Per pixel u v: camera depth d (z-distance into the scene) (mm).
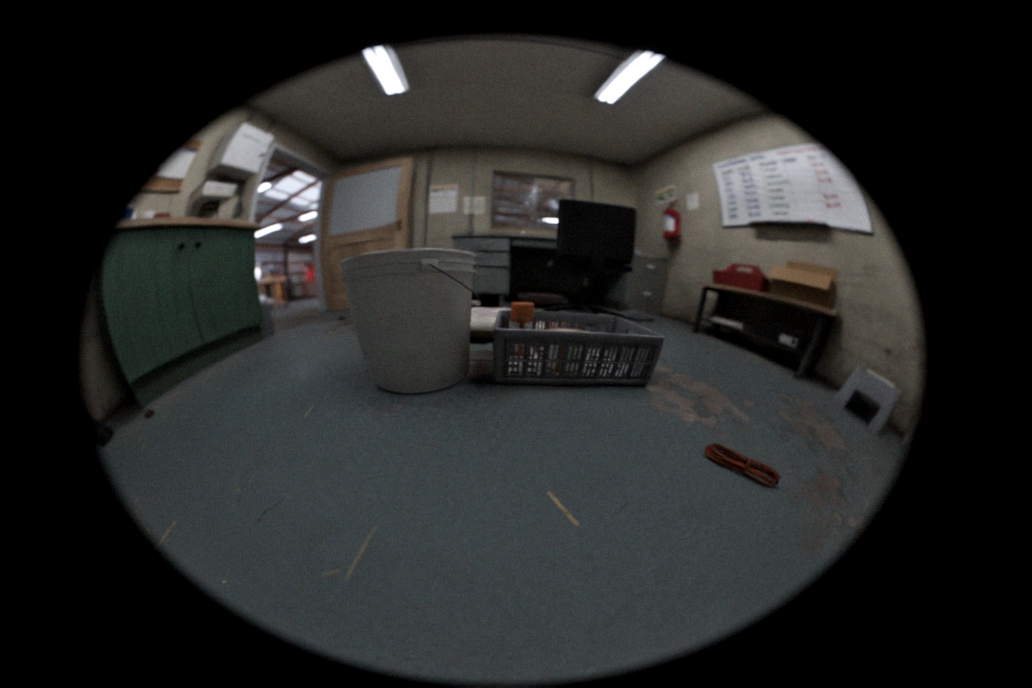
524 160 1519
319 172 1035
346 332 1055
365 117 508
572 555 147
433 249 341
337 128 542
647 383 551
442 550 155
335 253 1719
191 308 369
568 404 461
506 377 530
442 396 485
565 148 1366
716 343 1035
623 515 195
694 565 88
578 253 1044
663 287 1821
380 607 58
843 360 318
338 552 120
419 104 493
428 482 258
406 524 185
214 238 349
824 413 262
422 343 432
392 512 199
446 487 252
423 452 316
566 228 967
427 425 384
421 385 483
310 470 237
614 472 273
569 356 548
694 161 733
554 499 233
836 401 278
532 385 543
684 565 94
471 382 553
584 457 310
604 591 89
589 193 1771
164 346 250
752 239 746
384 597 74
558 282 2316
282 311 2720
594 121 734
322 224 1505
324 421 360
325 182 1230
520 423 399
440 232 1962
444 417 410
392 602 70
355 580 87
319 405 410
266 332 1020
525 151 1440
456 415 418
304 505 172
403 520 190
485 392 507
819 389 406
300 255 6537
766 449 238
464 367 553
